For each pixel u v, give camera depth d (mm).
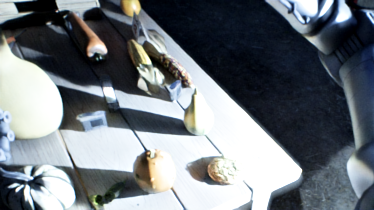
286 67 2427
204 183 638
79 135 675
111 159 644
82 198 573
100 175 613
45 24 956
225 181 636
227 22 2804
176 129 732
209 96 835
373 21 457
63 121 695
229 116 792
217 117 782
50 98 605
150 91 812
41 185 498
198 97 657
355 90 406
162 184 568
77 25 865
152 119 742
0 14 878
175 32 2538
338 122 2052
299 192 1604
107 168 627
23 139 620
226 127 762
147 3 2822
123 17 1059
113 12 1073
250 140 744
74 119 704
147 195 598
